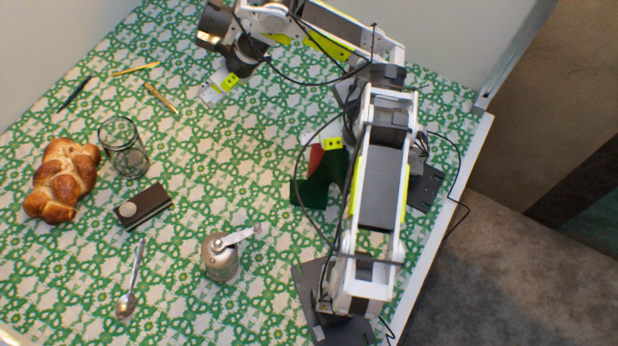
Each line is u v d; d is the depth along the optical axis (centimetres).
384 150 67.9
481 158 196.8
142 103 127.6
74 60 131.0
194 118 126.5
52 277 104.3
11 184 113.9
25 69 117.3
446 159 126.1
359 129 69.2
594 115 154.3
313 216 115.6
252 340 101.1
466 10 119.4
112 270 106.0
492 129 181.2
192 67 134.5
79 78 130.0
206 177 118.5
